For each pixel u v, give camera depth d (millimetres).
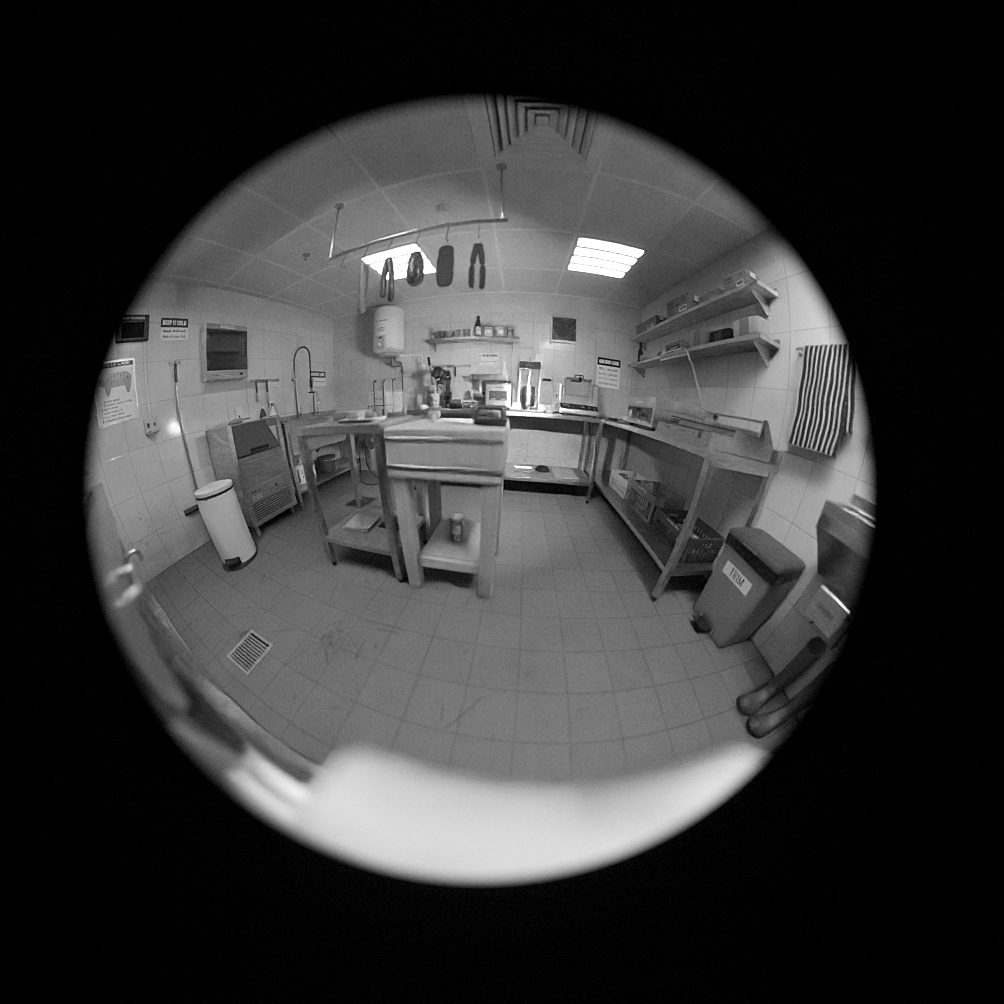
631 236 854
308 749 372
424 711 606
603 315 2055
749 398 796
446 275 803
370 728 511
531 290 2043
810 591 354
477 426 905
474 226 1036
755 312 567
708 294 793
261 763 86
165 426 808
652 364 1786
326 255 1098
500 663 814
